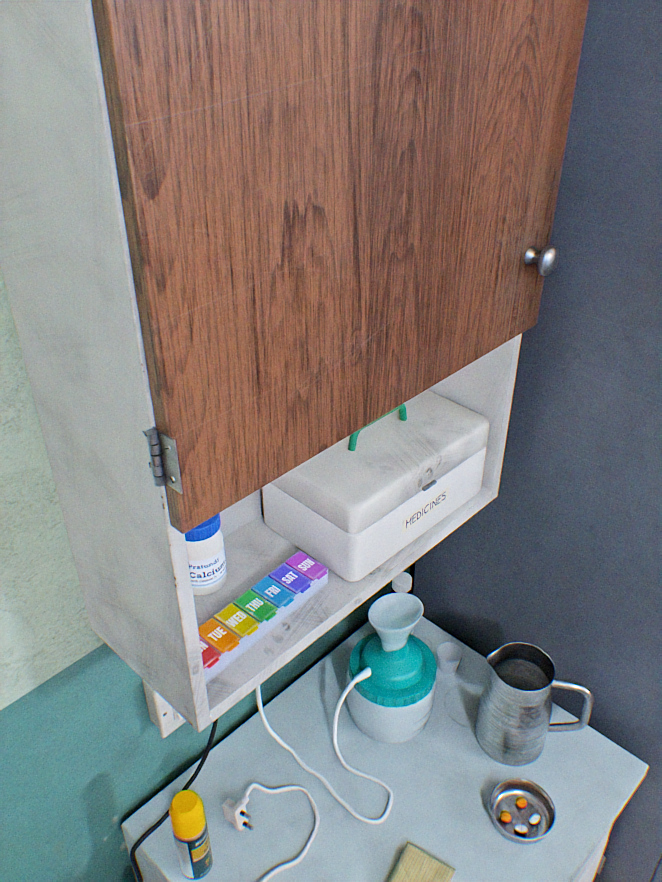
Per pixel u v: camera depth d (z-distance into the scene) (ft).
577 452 3.184
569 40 2.271
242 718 3.719
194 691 2.286
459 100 2.011
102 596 2.499
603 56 2.481
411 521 2.929
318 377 2.038
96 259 1.619
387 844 3.174
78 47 1.354
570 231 2.807
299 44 1.570
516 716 3.285
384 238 2.010
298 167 1.699
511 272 2.560
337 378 2.100
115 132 1.393
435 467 2.897
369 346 2.148
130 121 1.369
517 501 3.527
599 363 2.945
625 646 3.432
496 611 3.936
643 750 3.616
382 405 2.312
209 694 2.437
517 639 3.912
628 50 2.422
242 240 1.664
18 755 2.726
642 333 2.774
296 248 1.792
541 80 2.248
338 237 1.881
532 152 2.364
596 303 2.851
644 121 2.475
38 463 2.309
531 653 3.419
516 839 3.132
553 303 2.977
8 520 2.311
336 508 2.681
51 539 2.456
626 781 3.402
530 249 2.577
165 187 1.474
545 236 2.631
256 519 3.130
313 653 3.973
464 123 2.065
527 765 3.466
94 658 2.813
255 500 3.094
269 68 1.540
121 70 1.321
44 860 3.057
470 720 3.657
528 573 3.667
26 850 2.956
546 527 3.470
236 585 2.827
